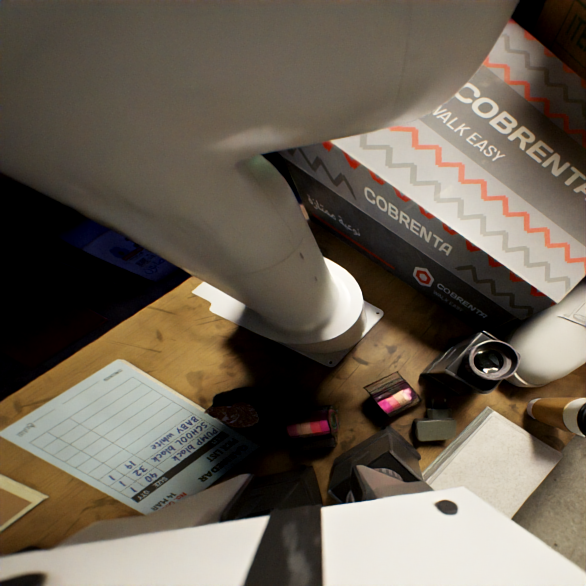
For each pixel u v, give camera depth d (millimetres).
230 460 242
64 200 59
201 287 186
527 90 185
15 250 650
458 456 268
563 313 239
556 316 243
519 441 283
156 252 86
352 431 271
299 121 59
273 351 262
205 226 73
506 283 187
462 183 169
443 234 175
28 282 826
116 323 957
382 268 290
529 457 284
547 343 241
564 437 319
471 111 174
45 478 219
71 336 923
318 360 264
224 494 70
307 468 251
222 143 57
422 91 63
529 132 182
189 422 238
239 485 78
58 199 60
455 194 167
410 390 242
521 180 178
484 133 175
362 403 275
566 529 238
